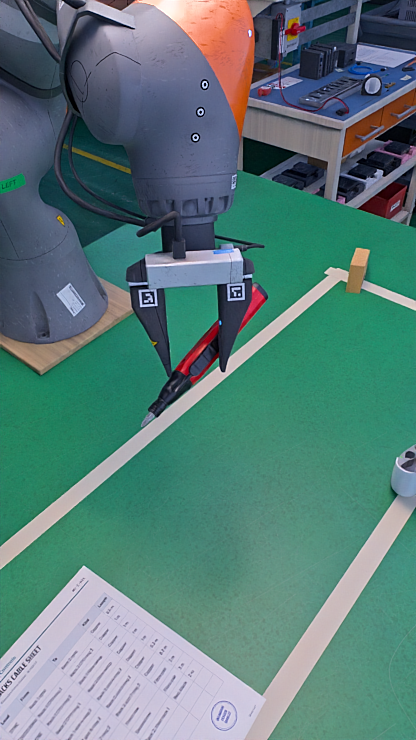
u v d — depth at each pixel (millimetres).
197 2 451
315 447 912
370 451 902
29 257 998
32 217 946
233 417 964
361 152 2620
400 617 712
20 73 815
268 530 806
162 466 893
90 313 1120
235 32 468
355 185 2303
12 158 864
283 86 2117
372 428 937
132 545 795
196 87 460
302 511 827
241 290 580
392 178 2421
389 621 708
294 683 660
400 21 2429
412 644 688
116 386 1026
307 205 1500
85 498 854
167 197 509
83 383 1035
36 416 979
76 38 460
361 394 994
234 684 660
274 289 1230
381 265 1285
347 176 2372
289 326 1136
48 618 723
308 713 637
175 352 1089
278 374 1037
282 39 1918
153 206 526
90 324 1124
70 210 3168
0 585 758
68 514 835
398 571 756
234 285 578
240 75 485
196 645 694
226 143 502
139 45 443
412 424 941
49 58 789
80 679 669
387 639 693
